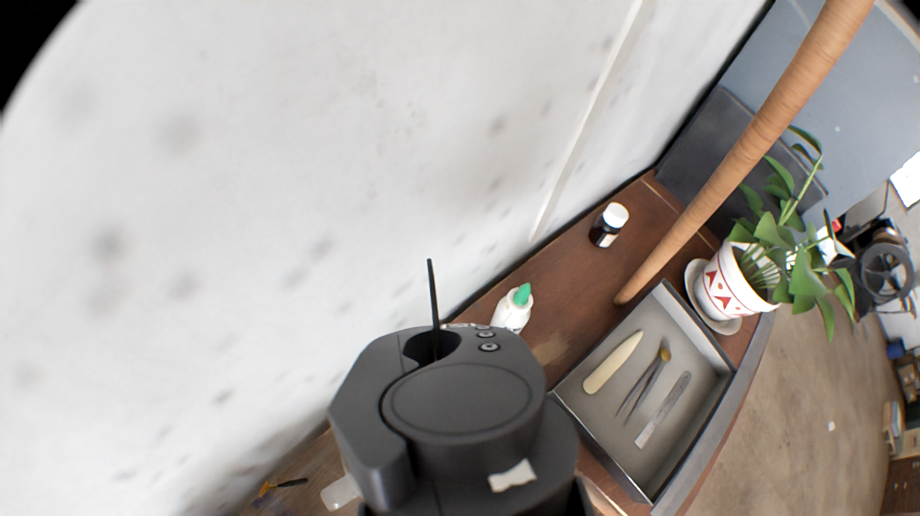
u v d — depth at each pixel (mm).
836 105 216
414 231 239
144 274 82
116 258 65
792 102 91
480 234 338
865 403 2009
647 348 496
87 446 83
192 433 178
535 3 106
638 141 457
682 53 248
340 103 103
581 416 445
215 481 253
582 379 461
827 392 1851
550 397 418
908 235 1678
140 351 101
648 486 423
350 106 108
